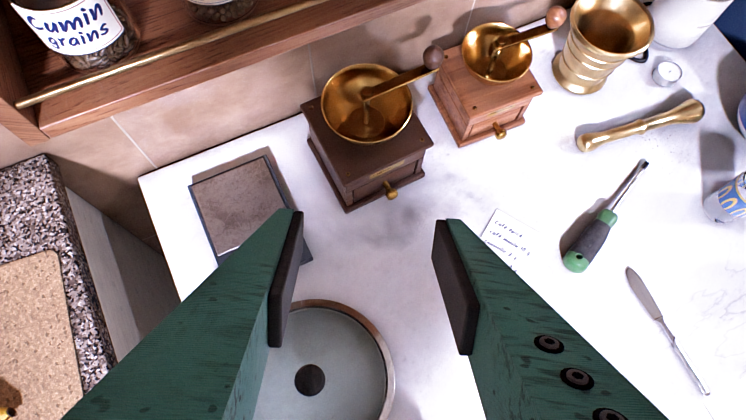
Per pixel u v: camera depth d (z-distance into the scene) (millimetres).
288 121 752
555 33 824
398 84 583
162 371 52
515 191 726
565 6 845
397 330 653
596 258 695
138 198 773
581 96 785
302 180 720
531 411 52
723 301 681
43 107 341
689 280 689
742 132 736
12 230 557
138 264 820
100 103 343
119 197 748
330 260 682
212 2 341
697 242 708
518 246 696
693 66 811
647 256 699
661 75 785
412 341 649
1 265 541
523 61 663
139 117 615
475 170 735
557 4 827
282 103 724
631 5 710
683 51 821
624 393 54
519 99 676
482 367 71
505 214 711
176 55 358
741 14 854
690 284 687
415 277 678
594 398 53
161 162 718
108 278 670
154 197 704
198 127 685
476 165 738
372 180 656
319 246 688
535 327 66
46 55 355
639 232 711
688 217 721
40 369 506
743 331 668
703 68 810
